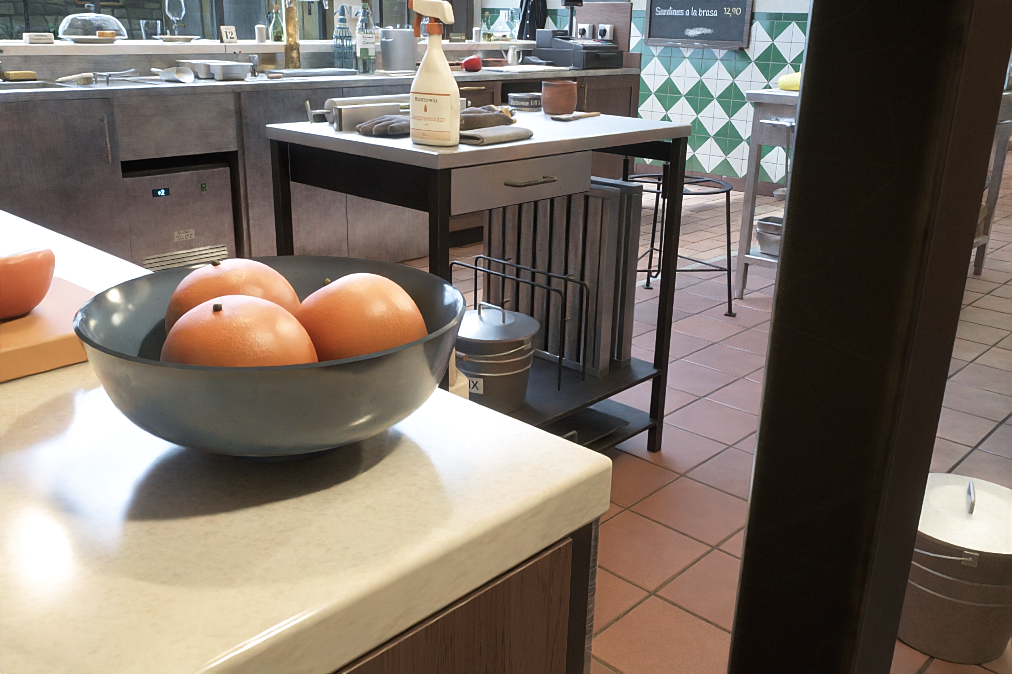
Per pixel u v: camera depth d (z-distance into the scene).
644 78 6.915
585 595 0.561
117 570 0.381
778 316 0.194
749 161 3.838
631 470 2.468
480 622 0.437
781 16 6.084
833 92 0.176
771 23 6.141
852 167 0.176
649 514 2.251
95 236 3.349
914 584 1.736
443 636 0.419
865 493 0.190
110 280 0.787
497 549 0.434
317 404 0.414
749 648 0.219
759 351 3.386
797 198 0.185
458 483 0.459
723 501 2.320
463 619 0.426
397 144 1.803
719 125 6.575
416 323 0.494
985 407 2.935
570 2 5.440
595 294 2.367
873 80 0.170
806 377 0.193
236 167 3.739
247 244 3.841
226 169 3.731
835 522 0.196
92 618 0.351
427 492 0.450
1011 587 1.662
